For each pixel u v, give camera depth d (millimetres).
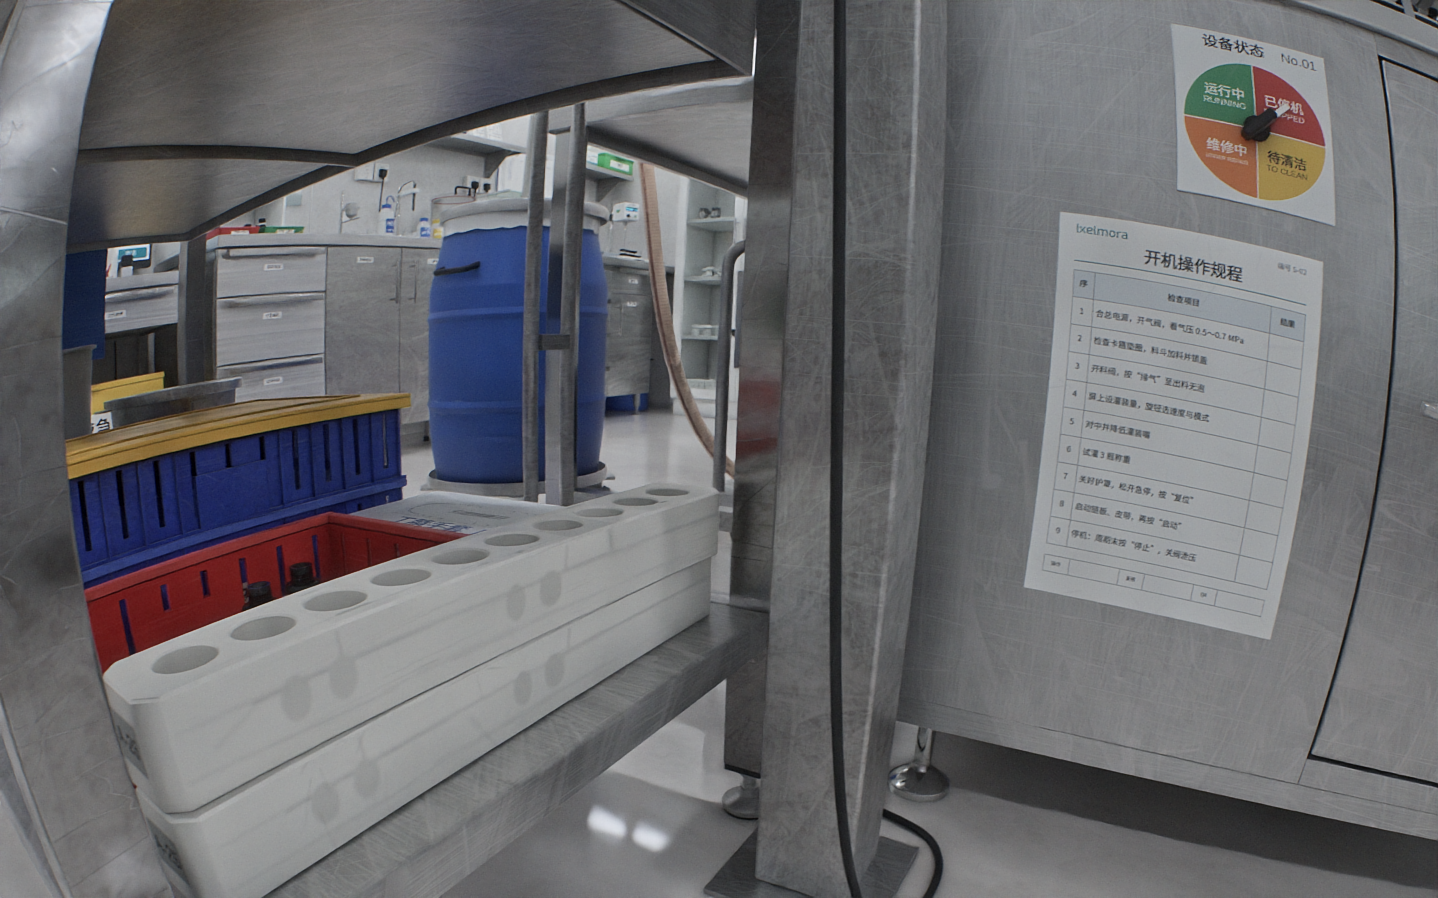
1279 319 445
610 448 2910
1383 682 484
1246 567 516
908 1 357
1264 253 433
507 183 3525
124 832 184
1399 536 448
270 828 277
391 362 2571
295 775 287
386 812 342
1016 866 655
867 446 472
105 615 393
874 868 642
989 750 854
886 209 416
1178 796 762
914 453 502
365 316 2397
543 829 677
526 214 1316
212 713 249
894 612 532
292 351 2160
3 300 113
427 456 2721
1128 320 500
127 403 729
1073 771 813
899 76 380
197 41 278
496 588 391
